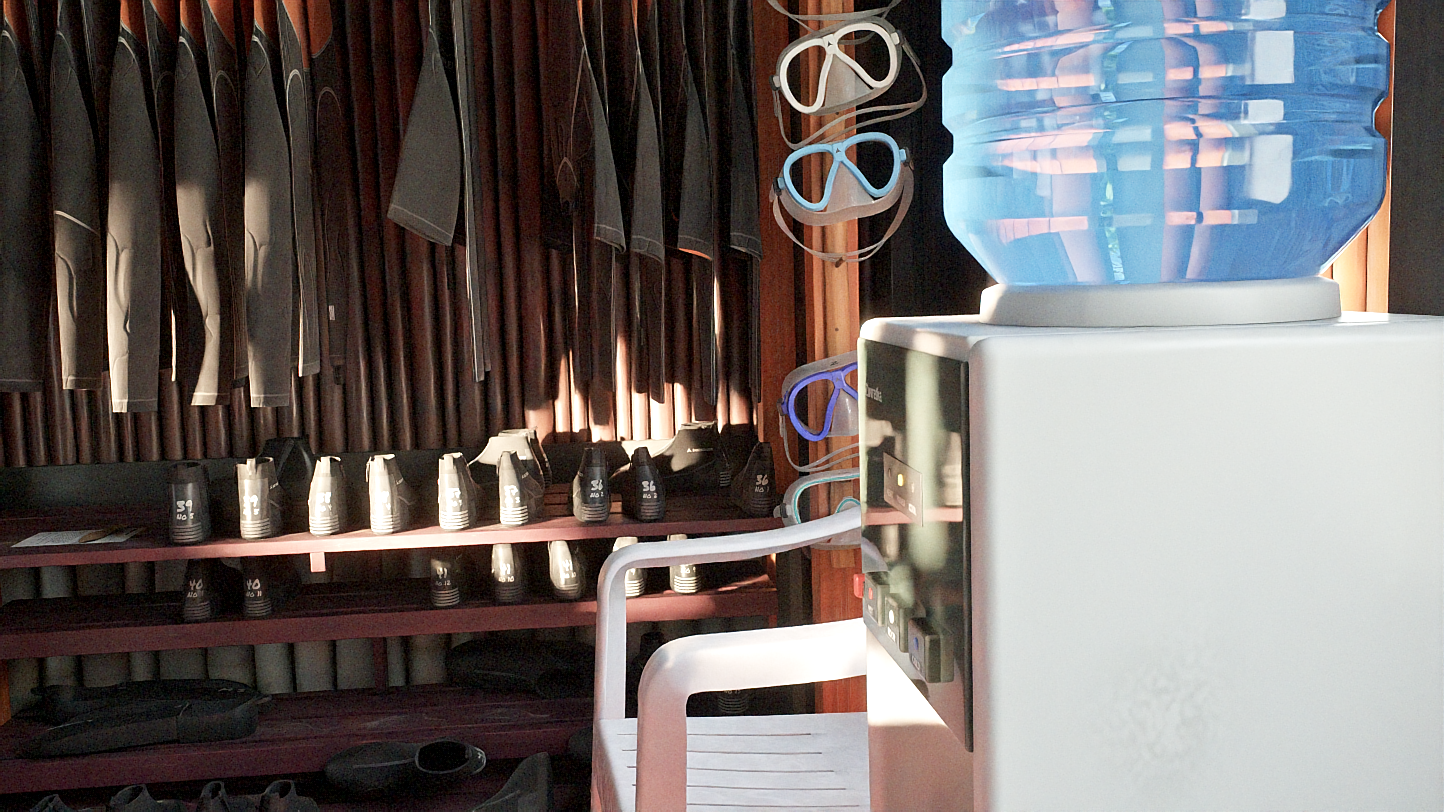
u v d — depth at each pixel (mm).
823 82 1956
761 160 2658
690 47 2247
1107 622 754
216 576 2532
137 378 2075
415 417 2866
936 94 2560
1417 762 781
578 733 2476
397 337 2768
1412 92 1017
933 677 822
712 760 1695
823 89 1959
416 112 2084
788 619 2467
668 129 2570
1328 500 760
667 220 2574
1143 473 748
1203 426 748
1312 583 764
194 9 2152
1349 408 756
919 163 2679
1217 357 745
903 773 1056
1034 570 747
